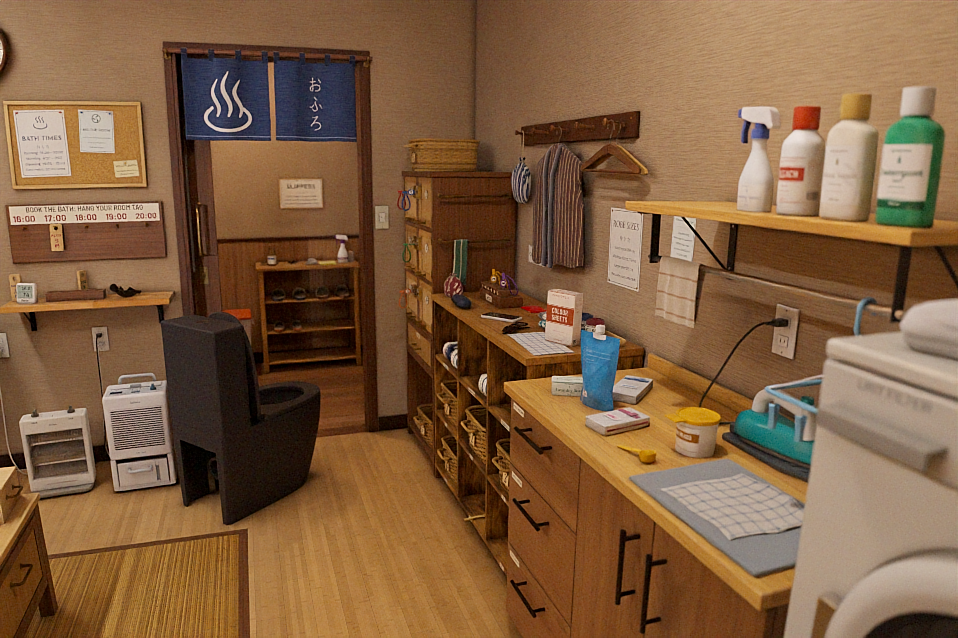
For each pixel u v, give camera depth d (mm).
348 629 2113
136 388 2978
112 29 2906
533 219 2714
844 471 818
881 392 754
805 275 1480
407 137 3450
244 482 2751
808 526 880
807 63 1426
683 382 1907
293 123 3191
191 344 2615
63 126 2918
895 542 751
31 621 2088
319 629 2110
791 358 1528
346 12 3217
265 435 2810
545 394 1822
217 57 3131
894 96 1232
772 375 1600
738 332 1707
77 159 2967
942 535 693
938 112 1150
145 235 3128
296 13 3145
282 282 4950
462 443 2729
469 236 3008
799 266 1496
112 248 3092
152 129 3052
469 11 3409
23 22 2784
